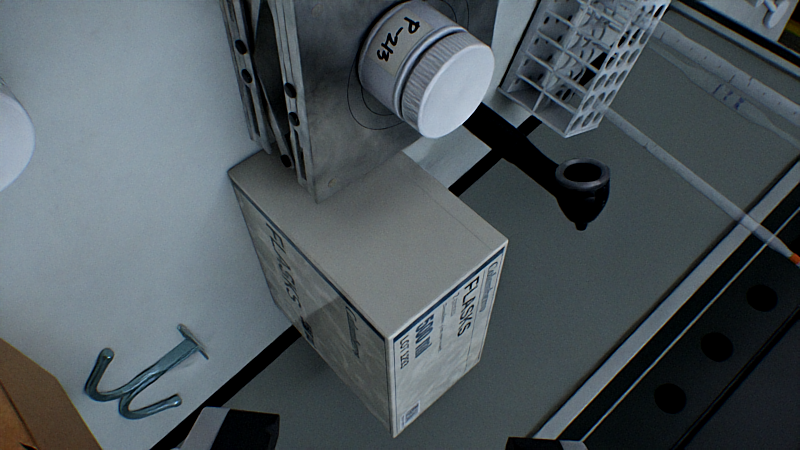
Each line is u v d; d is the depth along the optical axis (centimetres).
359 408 70.4
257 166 50.9
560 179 58.7
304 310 58.6
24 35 33.7
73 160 40.5
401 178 50.1
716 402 66.1
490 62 39.3
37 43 34.4
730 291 70.6
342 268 45.7
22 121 30.4
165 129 44.0
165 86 41.8
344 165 45.9
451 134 72.6
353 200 49.0
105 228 46.0
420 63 36.7
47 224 42.3
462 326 52.9
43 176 39.8
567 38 77.3
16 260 42.4
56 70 36.1
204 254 55.6
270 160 51.3
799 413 64.2
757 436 63.7
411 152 69.0
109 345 54.6
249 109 47.1
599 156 80.8
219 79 44.5
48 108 37.2
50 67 35.7
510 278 75.0
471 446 67.1
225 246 56.9
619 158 80.3
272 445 12.5
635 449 64.6
